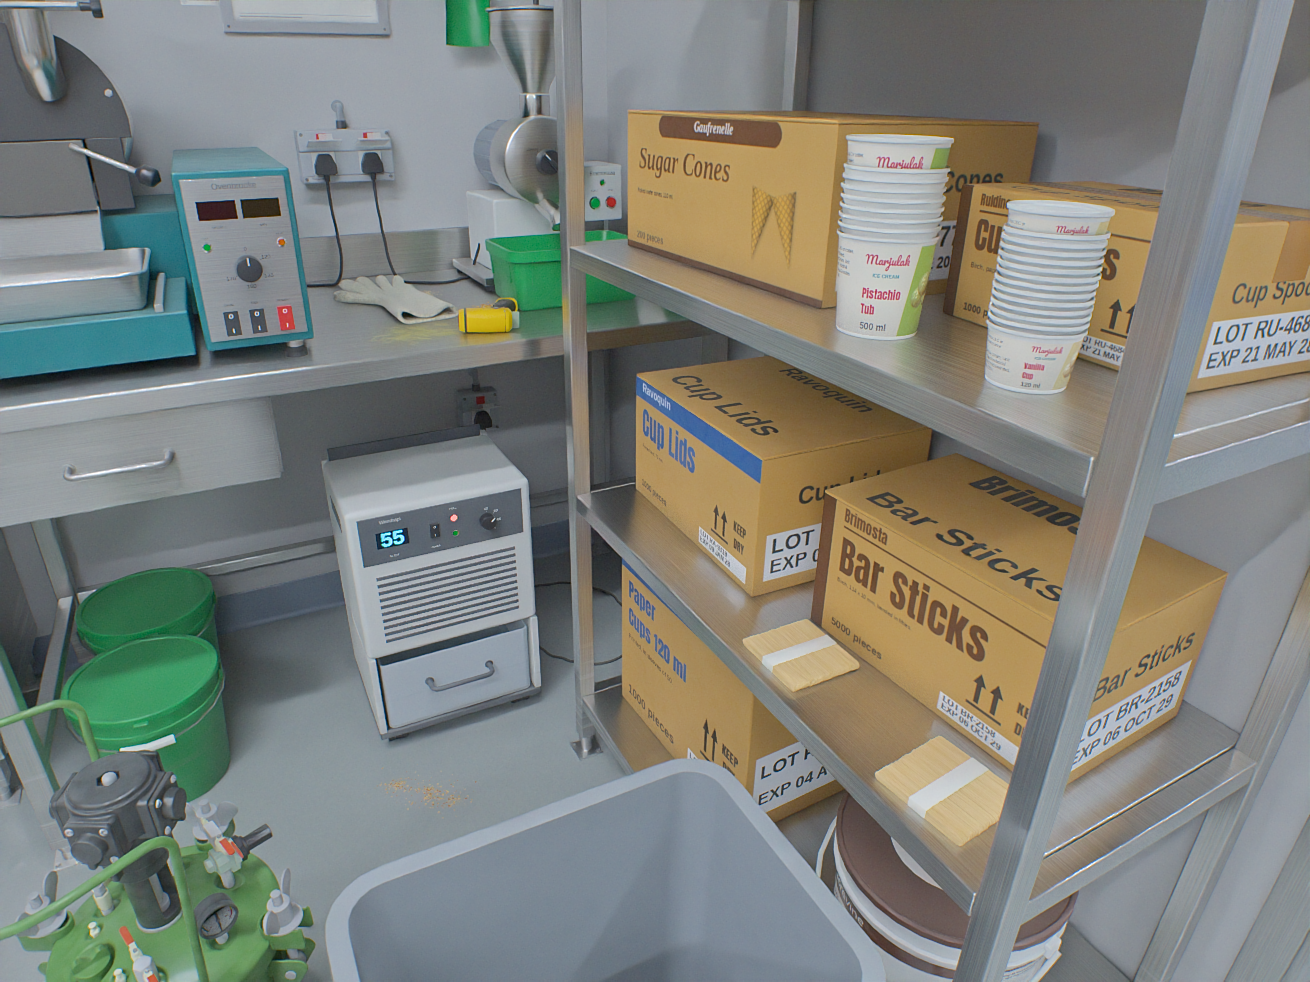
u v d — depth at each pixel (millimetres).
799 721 969
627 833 916
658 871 962
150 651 1665
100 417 1212
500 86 1953
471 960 873
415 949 831
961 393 683
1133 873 1123
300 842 1547
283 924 978
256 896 1030
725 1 1572
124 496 1294
